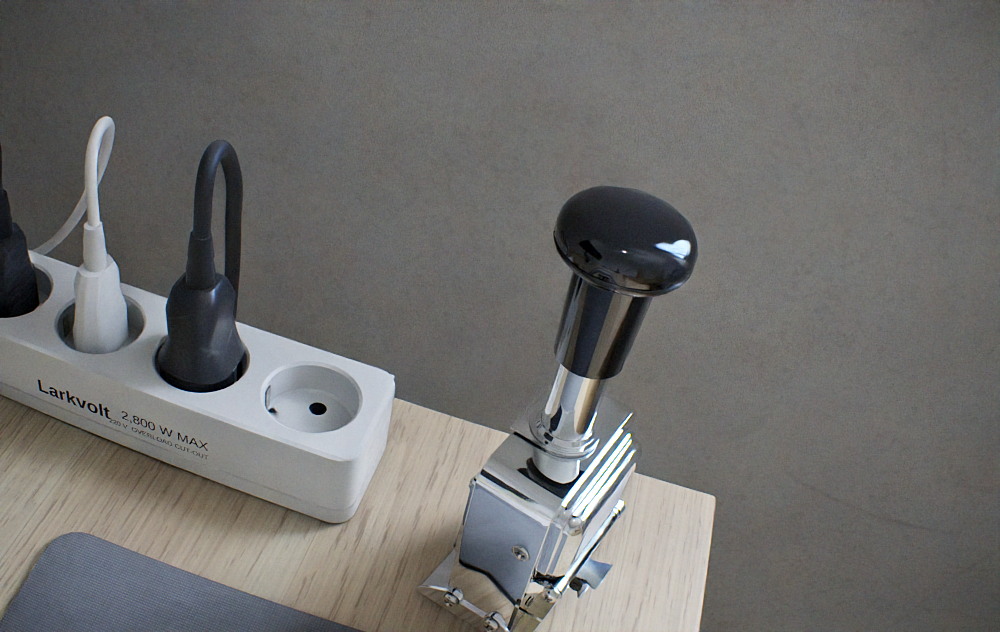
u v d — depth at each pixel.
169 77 0.682
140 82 0.690
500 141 0.652
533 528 0.322
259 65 0.660
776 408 0.723
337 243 0.733
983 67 0.537
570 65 0.609
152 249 0.782
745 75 0.583
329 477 0.375
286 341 0.414
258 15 0.637
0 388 0.401
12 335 0.382
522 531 0.326
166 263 0.787
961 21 0.525
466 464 0.433
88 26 0.672
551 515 0.317
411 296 0.745
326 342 0.793
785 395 0.715
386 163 0.683
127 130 0.719
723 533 0.812
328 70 0.650
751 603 0.857
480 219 0.691
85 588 0.337
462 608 0.364
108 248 0.794
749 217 0.639
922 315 0.647
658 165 0.634
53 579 0.336
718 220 0.646
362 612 0.363
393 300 0.751
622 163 0.640
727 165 0.622
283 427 0.376
